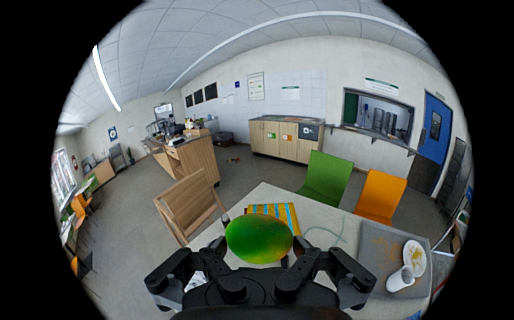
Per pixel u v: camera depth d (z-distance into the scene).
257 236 0.107
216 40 1.446
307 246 0.103
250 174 2.368
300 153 2.365
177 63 1.924
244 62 2.464
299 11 0.656
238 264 0.389
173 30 0.668
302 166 2.529
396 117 3.158
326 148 2.502
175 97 4.591
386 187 0.683
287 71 2.102
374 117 4.109
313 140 2.103
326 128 2.298
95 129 1.690
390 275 0.209
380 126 4.073
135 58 0.768
